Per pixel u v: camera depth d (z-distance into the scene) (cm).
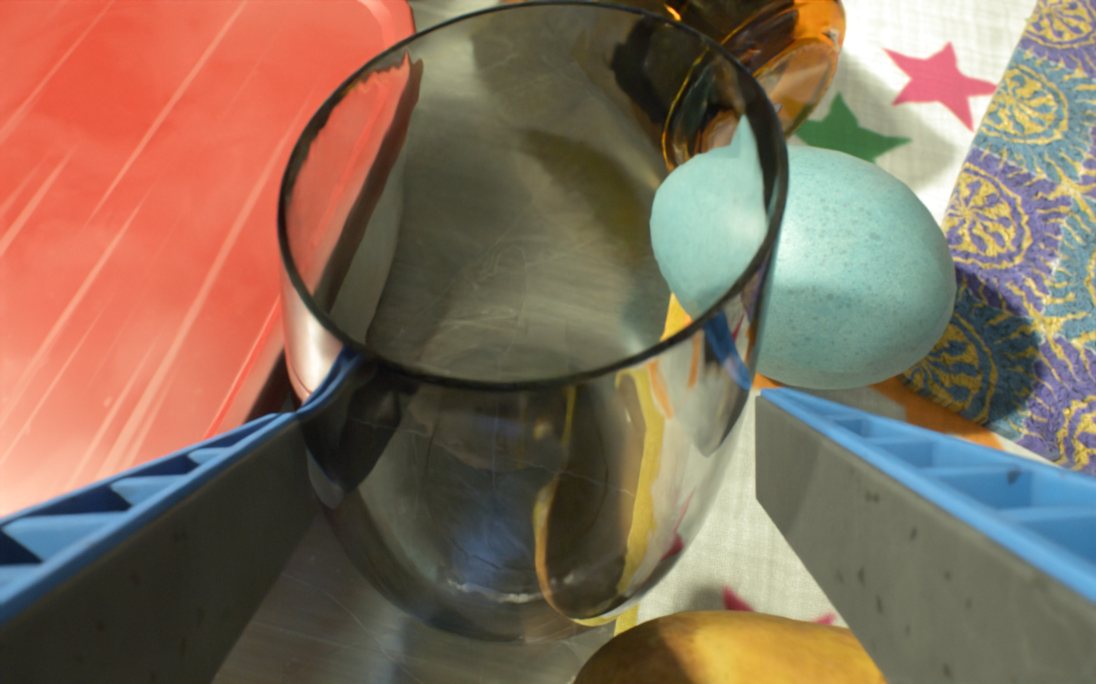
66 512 6.9
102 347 12.7
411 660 16.3
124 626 5.9
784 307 16.1
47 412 12.1
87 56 16.1
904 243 15.7
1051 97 26.3
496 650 16.6
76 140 14.9
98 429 12.0
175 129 15.3
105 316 13.0
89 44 16.3
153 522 6.5
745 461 19.0
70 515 7.0
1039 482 6.5
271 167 15.0
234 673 16.0
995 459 7.0
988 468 6.6
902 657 6.6
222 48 16.5
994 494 6.6
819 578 8.5
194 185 14.6
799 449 9.0
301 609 16.7
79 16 16.7
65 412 12.1
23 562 6.3
